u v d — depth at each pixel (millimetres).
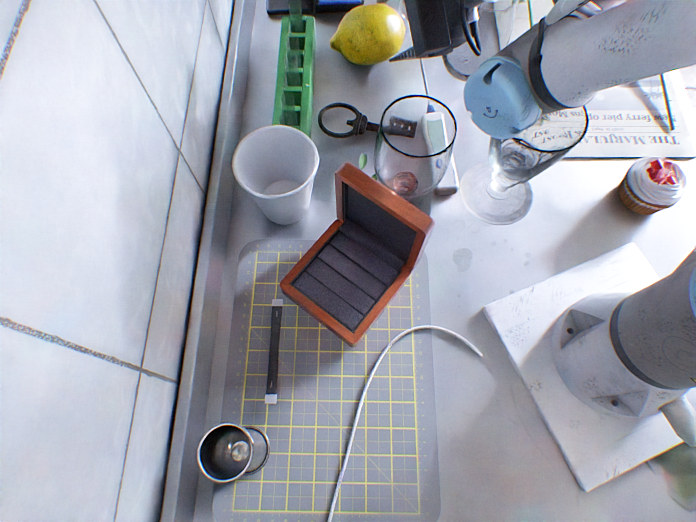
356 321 482
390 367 490
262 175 544
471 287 527
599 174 583
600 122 609
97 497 294
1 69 207
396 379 485
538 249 545
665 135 602
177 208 425
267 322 507
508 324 501
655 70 278
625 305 406
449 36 464
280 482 448
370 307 488
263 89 631
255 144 503
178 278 430
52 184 245
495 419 474
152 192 370
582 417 466
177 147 422
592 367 435
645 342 370
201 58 487
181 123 431
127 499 335
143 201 354
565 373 468
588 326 455
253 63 648
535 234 552
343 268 503
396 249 497
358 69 645
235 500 442
